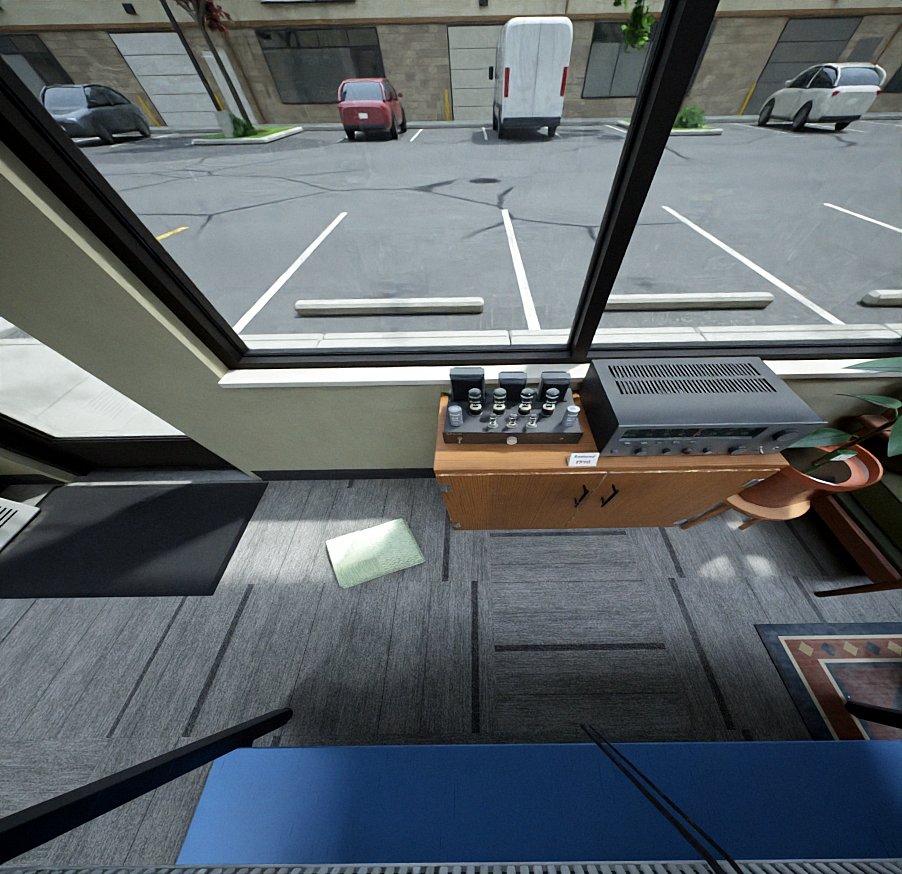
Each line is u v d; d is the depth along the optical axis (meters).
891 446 0.675
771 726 0.960
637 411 0.703
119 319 0.758
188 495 1.517
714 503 1.028
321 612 1.181
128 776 0.543
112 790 0.513
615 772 0.737
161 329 0.785
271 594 1.225
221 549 1.340
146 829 0.843
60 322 0.763
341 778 0.736
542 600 1.198
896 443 0.674
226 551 1.334
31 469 1.448
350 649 1.103
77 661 1.091
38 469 1.459
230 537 1.375
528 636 1.122
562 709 0.992
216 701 1.015
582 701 1.004
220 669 1.071
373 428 1.186
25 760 0.932
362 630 1.141
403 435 1.232
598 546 1.332
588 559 1.297
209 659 1.090
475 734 0.957
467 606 1.188
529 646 1.102
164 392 0.992
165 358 0.868
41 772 0.916
